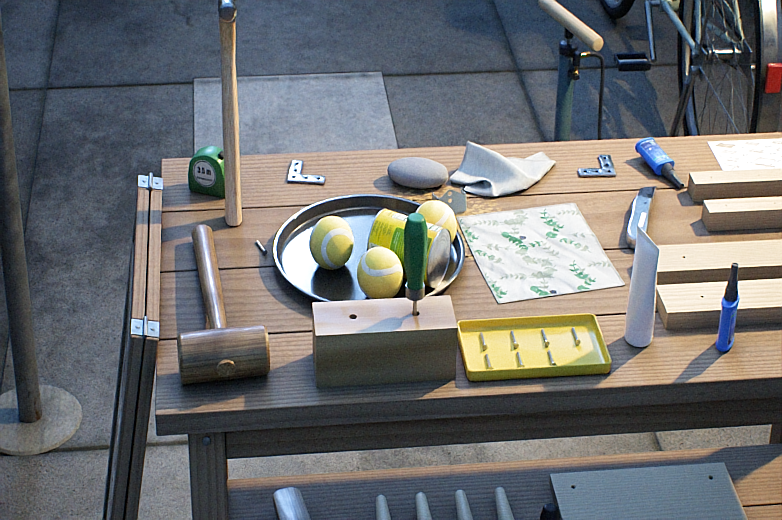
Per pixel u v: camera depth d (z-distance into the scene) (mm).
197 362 2028
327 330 2036
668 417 2162
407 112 4419
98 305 3632
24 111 4380
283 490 2646
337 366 2052
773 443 2875
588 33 3459
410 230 2000
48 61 4640
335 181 2489
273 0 5008
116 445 2452
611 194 2474
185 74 4581
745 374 2103
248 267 2290
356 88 4530
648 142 2549
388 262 2189
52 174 4106
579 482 2711
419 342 2050
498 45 4776
